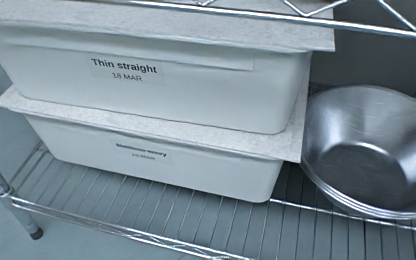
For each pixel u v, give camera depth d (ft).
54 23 1.204
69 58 1.389
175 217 2.368
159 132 1.507
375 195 1.787
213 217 2.361
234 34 1.102
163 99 1.447
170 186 2.551
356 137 2.029
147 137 1.606
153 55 1.262
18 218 2.071
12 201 1.946
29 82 1.572
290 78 1.213
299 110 1.587
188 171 1.751
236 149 1.428
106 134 1.676
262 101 1.323
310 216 2.350
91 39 1.277
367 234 2.241
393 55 2.432
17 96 1.717
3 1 1.356
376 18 2.285
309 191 2.493
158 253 2.188
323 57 2.599
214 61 1.218
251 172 1.605
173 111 1.492
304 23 0.738
